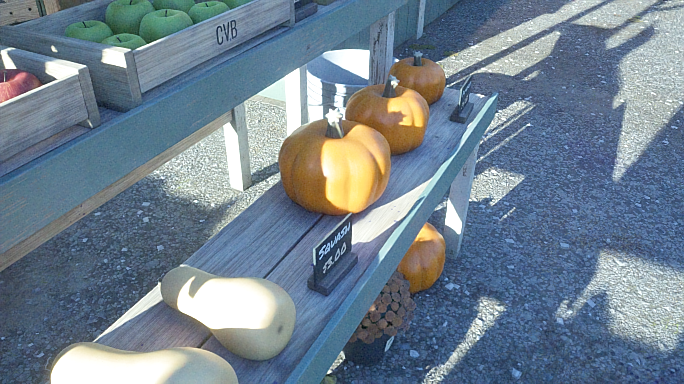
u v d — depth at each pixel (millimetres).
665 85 2532
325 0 997
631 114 2250
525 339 1232
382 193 848
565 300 1337
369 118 951
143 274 1391
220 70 694
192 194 1698
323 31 908
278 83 2179
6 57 573
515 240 1533
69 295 1321
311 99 1635
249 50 753
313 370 611
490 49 2887
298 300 692
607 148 1996
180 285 637
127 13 723
